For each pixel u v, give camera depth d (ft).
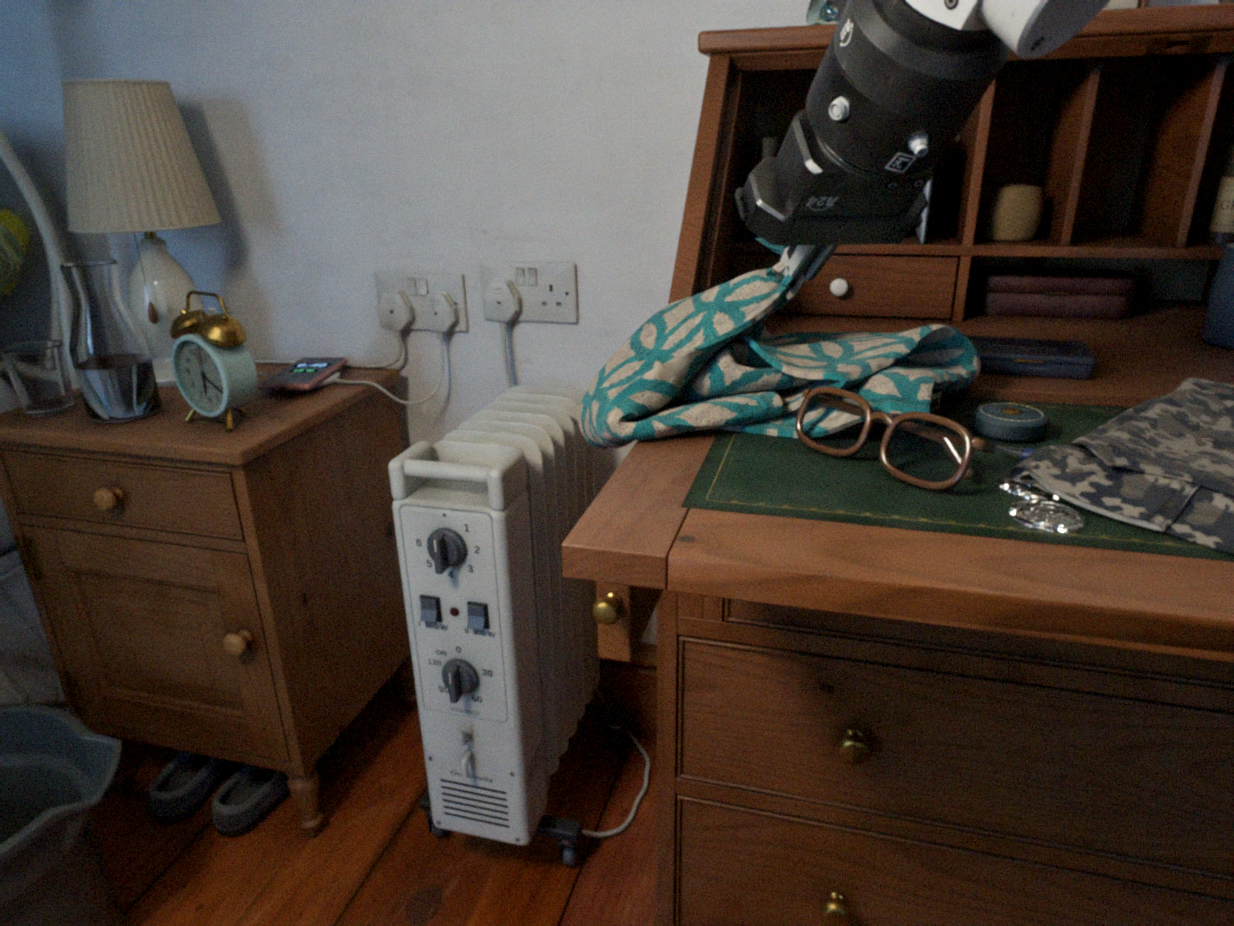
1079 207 3.123
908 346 1.908
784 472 1.635
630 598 1.605
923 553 1.320
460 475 2.971
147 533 3.481
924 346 2.035
